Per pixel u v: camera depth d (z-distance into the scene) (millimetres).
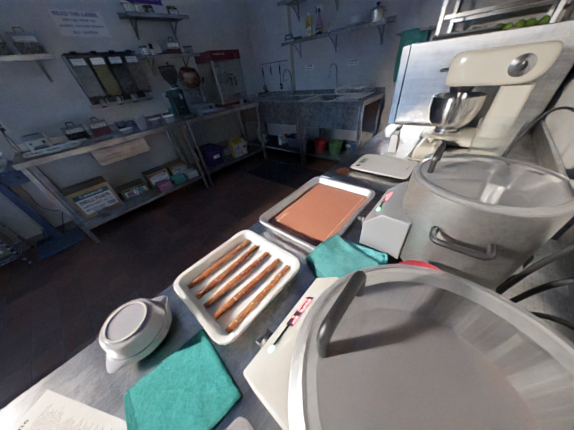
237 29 2978
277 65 3136
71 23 1844
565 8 1422
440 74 1046
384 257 420
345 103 2183
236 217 2168
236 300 389
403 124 1275
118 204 2251
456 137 884
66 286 1639
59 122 1991
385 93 2400
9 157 1838
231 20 2873
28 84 1783
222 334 332
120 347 295
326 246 453
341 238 468
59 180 2125
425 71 1077
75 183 2225
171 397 282
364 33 2228
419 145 796
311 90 2974
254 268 457
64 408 292
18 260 1977
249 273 447
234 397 274
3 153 1806
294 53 2860
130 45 2185
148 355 337
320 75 2786
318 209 611
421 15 1883
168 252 1836
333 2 2261
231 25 2896
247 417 264
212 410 266
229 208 2329
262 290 396
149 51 2319
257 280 418
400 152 906
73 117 2050
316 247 455
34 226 2101
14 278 1780
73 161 2156
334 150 2735
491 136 838
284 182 2686
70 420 280
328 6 2310
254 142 3701
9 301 1578
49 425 278
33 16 1690
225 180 2963
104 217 2084
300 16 2556
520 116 947
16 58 1550
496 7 1298
